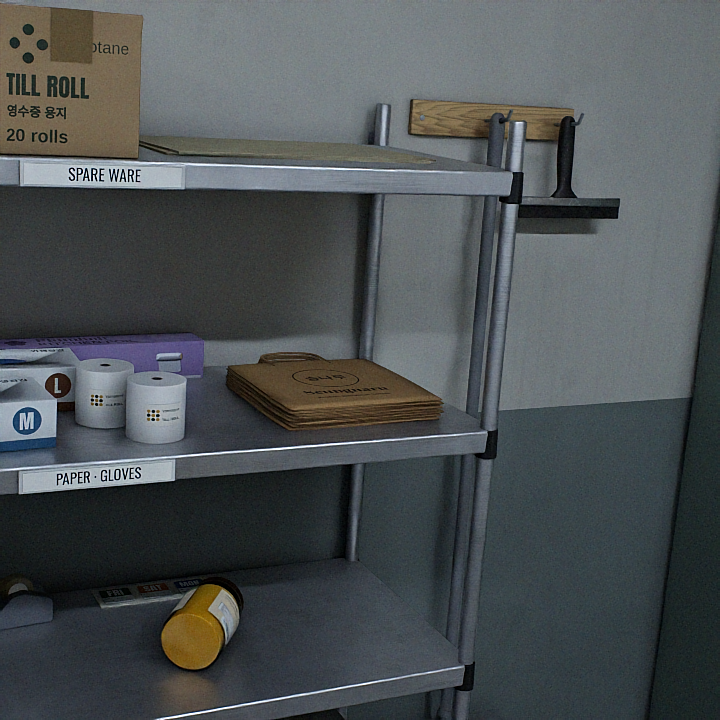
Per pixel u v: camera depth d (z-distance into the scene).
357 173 1.608
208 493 2.140
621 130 2.333
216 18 1.943
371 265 2.127
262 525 2.202
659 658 2.686
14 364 1.732
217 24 1.946
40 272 1.919
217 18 1.943
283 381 1.869
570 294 2.375
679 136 2.397
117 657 1.840
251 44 1.978
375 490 2.289
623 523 2.579
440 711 2.400
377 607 2.073
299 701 1.772
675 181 2.419
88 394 1.673
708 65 2.385
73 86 1.438
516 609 2.509
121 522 2.082
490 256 2.196
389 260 2.184
